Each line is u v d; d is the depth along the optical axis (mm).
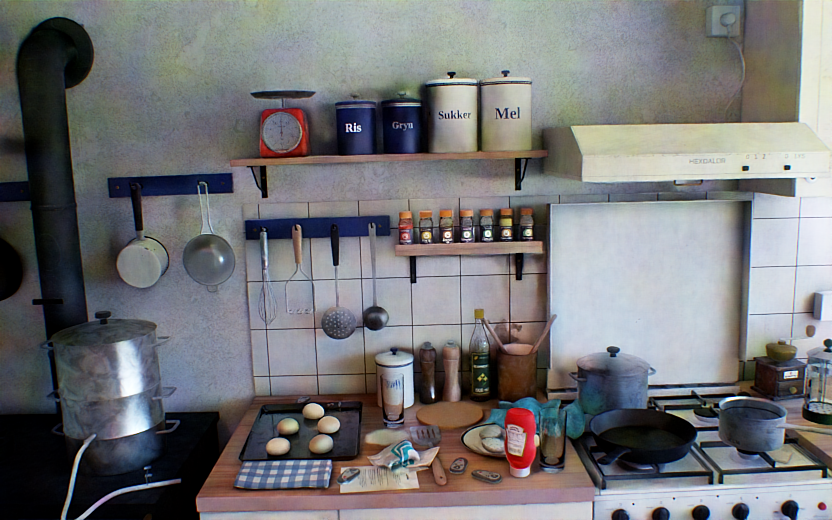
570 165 1720
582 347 2098
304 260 2120
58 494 1646
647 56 2024
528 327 2157
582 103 2048
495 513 1571
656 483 1625
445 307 2146
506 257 2119
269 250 2114
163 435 1858
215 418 2127
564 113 2053
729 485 1581
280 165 2078
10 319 2159
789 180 1797
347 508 1556
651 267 2065
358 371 2181
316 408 1991
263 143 1910
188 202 2096
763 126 1690
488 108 1905
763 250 2116
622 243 2055
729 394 2084
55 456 1859
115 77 2031
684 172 1606
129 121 2054
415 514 1571
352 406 2077
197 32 2010
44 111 1874
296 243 2049
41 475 1747
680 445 1694
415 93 2042
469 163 2078
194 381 2194
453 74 1930
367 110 1919
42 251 1938
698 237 2052
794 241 2112
